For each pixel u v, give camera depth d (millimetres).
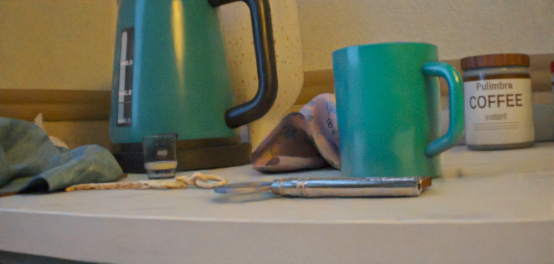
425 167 419
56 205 381
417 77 414
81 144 999
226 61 702
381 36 878
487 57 664
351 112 427
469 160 559
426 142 419
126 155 639
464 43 829
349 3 895
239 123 675
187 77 653
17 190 453
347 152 434
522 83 662
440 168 433
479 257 251
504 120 659
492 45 813
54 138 731
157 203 374
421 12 852
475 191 340
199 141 652
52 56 940
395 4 867
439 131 432
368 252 272
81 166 485
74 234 345
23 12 879
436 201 314
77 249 344
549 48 780
